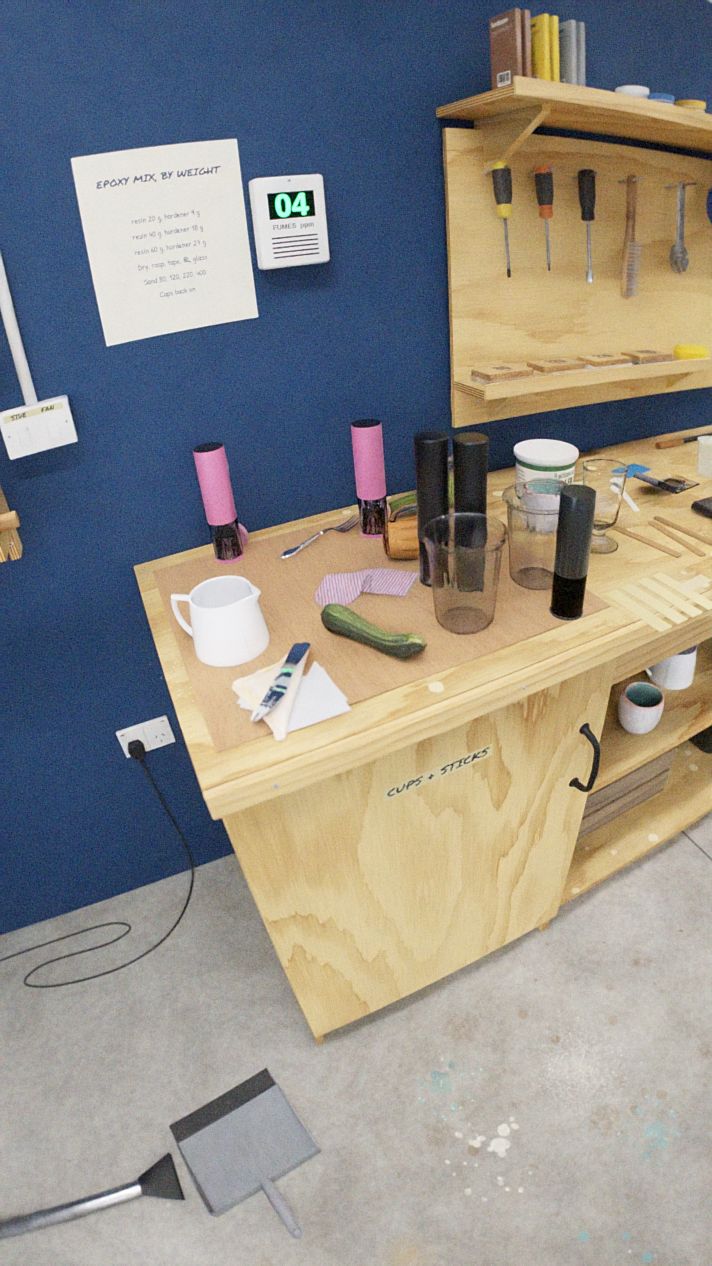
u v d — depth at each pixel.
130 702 1.268
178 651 0.893
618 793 1.453
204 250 0.906
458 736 0.820
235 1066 1.160
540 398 1.312
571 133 1.048
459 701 0.770
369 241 1.014
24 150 0.710
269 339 1.033
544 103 0.811
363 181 0.952
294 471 1.183
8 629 1.068
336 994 1.061
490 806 0.946
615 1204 0.879
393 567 1.046
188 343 0.975
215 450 0.982
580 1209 0.881
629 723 1.197
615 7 0.927
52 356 0.885
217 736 0.738
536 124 0.857
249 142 0.844
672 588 0.948
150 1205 0.911
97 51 0.677
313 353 1.081
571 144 1.031
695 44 1.029
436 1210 0.907
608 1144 0.975
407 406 1.219
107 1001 1.278
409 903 0.992
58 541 1.038
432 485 0.887
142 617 1.188
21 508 0.979
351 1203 0.925
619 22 0.948
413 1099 1.092
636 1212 0.860
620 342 1.329
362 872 0.884
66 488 1.001
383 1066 1.154
